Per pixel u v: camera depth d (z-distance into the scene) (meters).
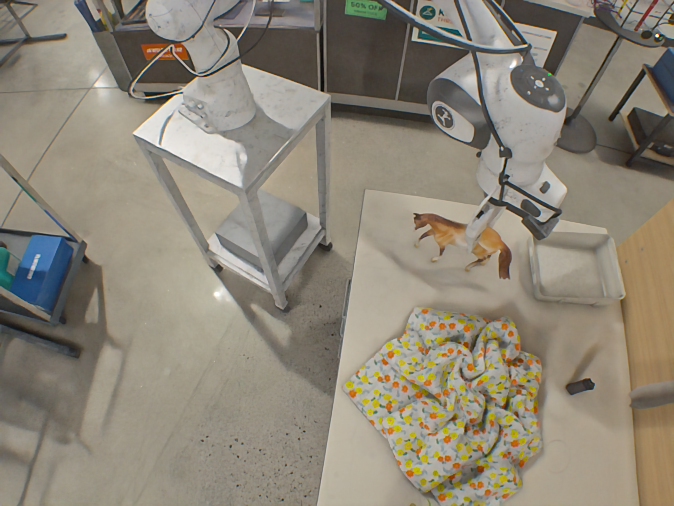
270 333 1.580
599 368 0.665
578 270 0.767
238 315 1.616
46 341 1.496
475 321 0.679
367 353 0.691
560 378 0.660
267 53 1.870
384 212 0.838
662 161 1.961
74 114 2.272
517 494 0.563
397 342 0.676
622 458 0.576
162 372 1.492
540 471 0.579
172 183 1.148
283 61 1.905
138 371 1.490
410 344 0.673
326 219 1.515
